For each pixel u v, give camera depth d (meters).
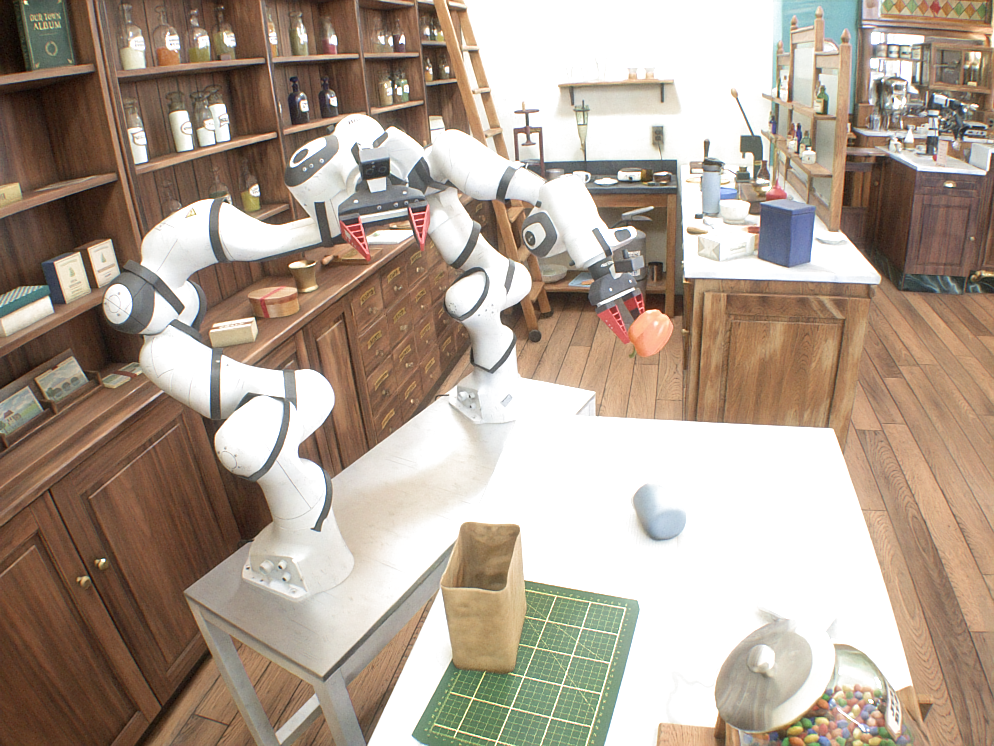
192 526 1.814
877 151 4.617
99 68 1.413
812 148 2.830
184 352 1.085
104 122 1.473
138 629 1.586
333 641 1.068
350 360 2.512
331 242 1.097
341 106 2.976
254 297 2.104
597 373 3.581
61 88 1.460
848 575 0.888
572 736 0.708
